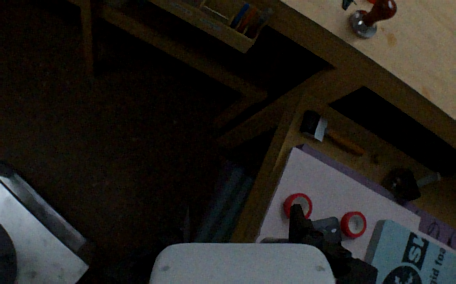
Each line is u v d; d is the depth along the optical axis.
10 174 1.286
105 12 1.106
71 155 1.507
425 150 1.416
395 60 0.724
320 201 0.798
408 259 0.802
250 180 1.632
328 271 0.195
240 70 1.175
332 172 0.820
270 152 0.936
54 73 1.548
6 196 0.796
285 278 0.186
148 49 1.689
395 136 1.660
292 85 1.862
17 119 1.468
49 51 1.559
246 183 1.625
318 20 0.686
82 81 1.577
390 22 0.743
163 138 1.631
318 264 0.201
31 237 0.796
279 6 0.687
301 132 0.903
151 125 1.627
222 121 1.596
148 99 1.645
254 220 0.827
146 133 1.614
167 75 1.691
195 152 1.659
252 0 0.703
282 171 0.793
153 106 1.646
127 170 1.561
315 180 0.805
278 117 1.180
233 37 0.783
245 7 0.699
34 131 1.480
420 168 0.991
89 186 1.504
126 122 1.599
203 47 1.155
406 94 0.753
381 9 0.631
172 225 0.273
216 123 1.649
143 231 1.531
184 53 1.145
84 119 1.550
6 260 0.756
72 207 1.468
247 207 0.895
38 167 1.458
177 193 1.602
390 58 0.721
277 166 0.868
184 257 0.209
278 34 1.247
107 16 1.124
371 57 0.706
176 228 0.255
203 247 0.221
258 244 0.225
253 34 0.770
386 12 0.629
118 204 1.524
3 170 1.186
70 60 1.579
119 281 0.210
